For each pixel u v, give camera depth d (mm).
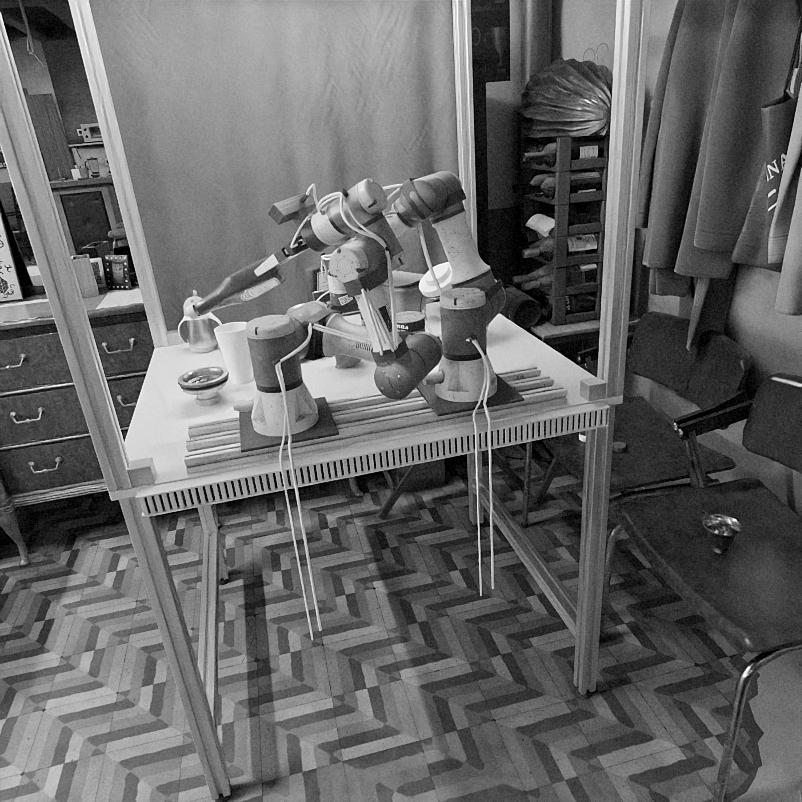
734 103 1523
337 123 1812
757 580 1377
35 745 1681
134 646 1985
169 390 1546
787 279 1422
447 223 1278
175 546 2453
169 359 1761
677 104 1696
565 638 1877
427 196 1176
